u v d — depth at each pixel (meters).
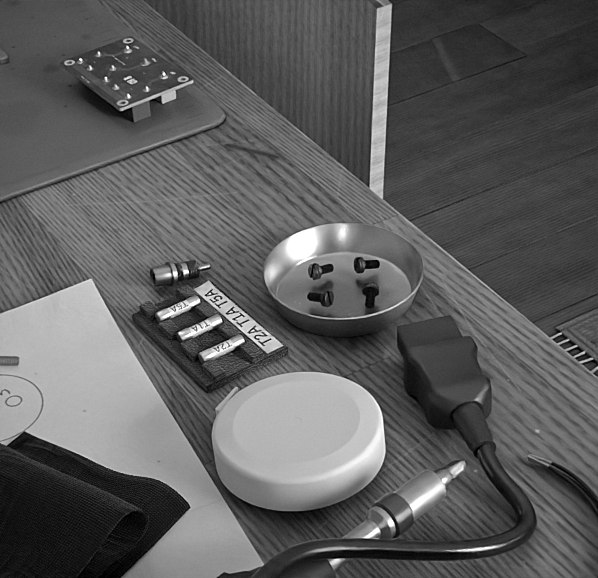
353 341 0.649
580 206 2.021
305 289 0.676
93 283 0.681
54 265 0.701
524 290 1.886
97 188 0.750
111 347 0.652
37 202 0.743
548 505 0.569
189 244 0.710
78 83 0.825
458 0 2.493
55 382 0.636
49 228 0.725
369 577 0.545
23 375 0.641
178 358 0.640
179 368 0.640
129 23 0.883
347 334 0.648
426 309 0.664
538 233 1.978
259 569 0.498
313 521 0.568
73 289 0.679
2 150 0.775
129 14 0.892
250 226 0.719
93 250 0.709
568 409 0.610
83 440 0.608
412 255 0.676
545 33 2.393
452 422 0.595
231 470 0.568
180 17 1.002
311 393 0.594
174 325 0.652
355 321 0.640
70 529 0.540
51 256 0.707
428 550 0.527
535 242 1.963
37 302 0.676
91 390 0.631
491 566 0.547
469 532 0.560
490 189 2.062
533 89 2.261
